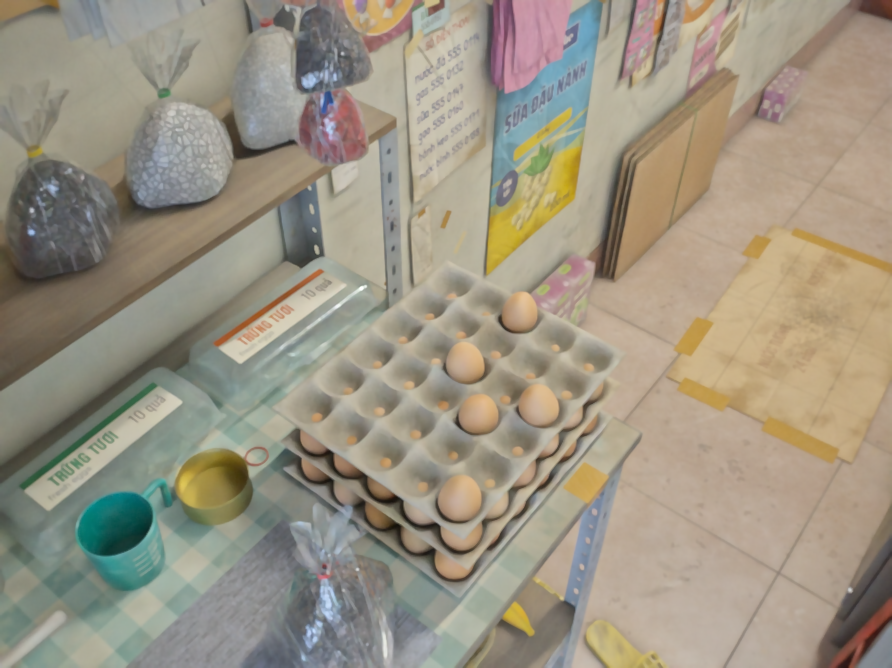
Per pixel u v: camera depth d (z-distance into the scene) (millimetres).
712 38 2372
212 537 988
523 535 992
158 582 949
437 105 1457
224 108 1050
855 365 2230
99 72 926
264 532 992
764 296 2405
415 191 1516
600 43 1846
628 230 2333
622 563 1841
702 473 2001
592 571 1328
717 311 2363
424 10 1312
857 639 1565
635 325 2330
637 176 2200
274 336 1109
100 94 939
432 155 1513
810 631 1740
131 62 952
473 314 1050
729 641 1725
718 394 2159
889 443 2064
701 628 1743
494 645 1403
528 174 1847
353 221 1419
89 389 1120
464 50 1448
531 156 1821
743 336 2298
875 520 1918
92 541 939
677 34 2139
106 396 1130
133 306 1117
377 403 976
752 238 2584
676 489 1971
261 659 889
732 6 2350
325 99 712
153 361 1173
